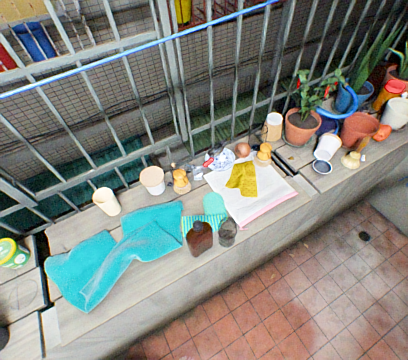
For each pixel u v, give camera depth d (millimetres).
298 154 1083
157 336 1506
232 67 3314
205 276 1058
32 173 3066
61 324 723
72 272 792
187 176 1037
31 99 2439
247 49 3366
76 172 3186
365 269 1684
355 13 3945
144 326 1202
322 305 1564
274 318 1535
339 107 1206
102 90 2748
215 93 3675
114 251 813
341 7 3687
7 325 735
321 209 1338
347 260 1727
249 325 1518
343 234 1845
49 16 2127
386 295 1581
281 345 1448
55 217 3664
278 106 4612
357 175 1162
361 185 1461
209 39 722
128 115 3096
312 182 989
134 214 901
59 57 561
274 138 1124
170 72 733
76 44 2290
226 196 968
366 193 1903
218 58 3233
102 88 2731
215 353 1440
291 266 1723
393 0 4197
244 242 961
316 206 1195
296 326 1502
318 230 1875
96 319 727
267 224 888
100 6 2171
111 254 804
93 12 2177
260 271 1713
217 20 278
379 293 1590
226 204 946
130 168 3298
